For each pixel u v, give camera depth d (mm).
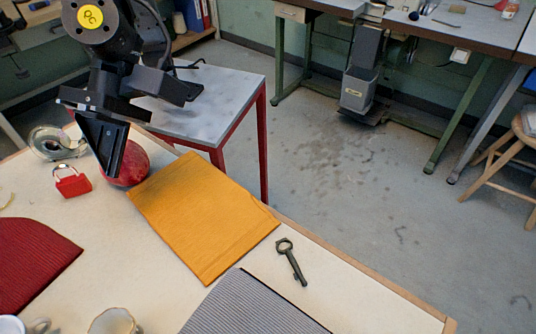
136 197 530
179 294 425
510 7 1272
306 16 1612
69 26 338
